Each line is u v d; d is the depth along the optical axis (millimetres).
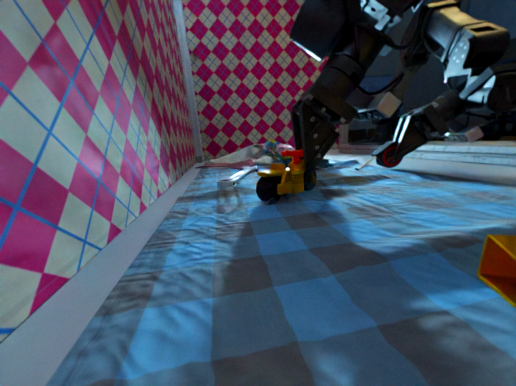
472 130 427
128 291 146
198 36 1039
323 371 87
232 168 755
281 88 1162
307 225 229
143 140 371
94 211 210
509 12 2975
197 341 104
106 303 136
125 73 327
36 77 159
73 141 191
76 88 204
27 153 144
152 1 564
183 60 1021
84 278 166
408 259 149
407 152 492
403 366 86
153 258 186
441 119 435
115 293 145
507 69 362
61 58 188
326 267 149
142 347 104
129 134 315
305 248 183
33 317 130
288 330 106
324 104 282
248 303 126
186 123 940
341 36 292
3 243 122
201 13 1017
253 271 156
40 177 152
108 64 275
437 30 496
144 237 234
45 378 94
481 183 332
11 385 92
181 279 154
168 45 723
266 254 178
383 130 845
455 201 264
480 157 493
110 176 247
